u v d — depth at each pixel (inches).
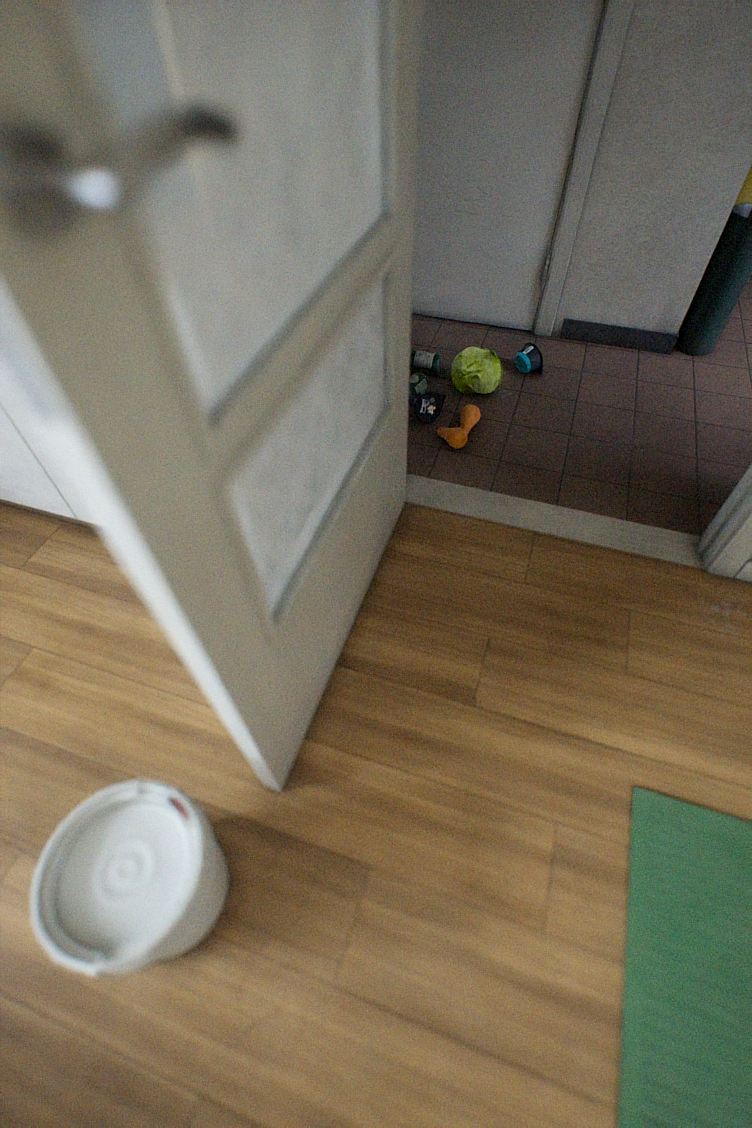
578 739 45.72
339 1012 34.89
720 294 74.76
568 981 35.69
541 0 58.98
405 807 42.57
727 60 57.93
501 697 48.18
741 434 70.31
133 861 32.77
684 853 39.95
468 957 36.57
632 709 47.29
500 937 37.23
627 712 47.13
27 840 41.51
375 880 39.48
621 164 67.35
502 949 36.81
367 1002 35.18
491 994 35.33
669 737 45.70
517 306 84.51
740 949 36.38
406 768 44.44
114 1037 34.30
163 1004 35.28
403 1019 34.62
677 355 82.15
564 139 67.29
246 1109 32.19
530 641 51.68
